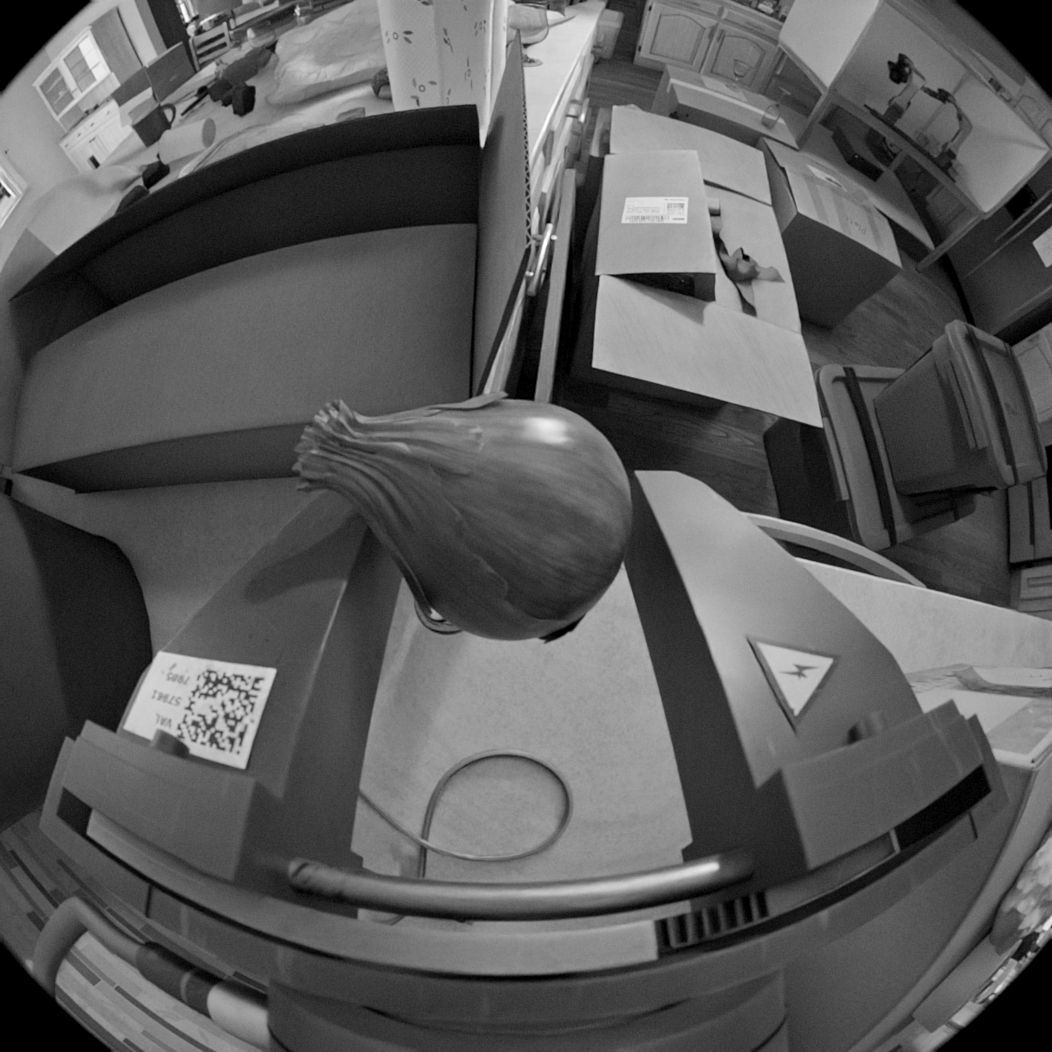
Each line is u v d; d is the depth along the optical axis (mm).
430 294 224
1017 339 1200
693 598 65
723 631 59
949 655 334
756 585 67
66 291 233
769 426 1343
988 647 338
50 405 205
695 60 1539
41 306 199
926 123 902
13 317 159
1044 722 82
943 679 263
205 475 301
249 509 326
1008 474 497
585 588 76
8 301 142
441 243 225
